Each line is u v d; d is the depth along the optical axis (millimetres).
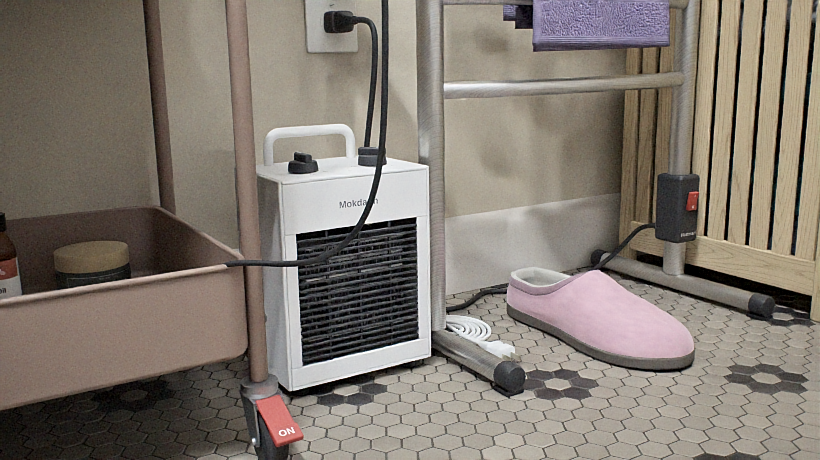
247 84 618
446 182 1117
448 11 1070
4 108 812
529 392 809
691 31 1044
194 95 911
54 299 557
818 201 982
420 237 840
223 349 630
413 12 1042
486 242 1156
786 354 898
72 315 565
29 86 821
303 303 786
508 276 1189
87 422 761
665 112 1166
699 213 1137
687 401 782
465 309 1073
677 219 1087
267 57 949
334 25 947
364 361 831
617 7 919
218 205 949
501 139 1155
